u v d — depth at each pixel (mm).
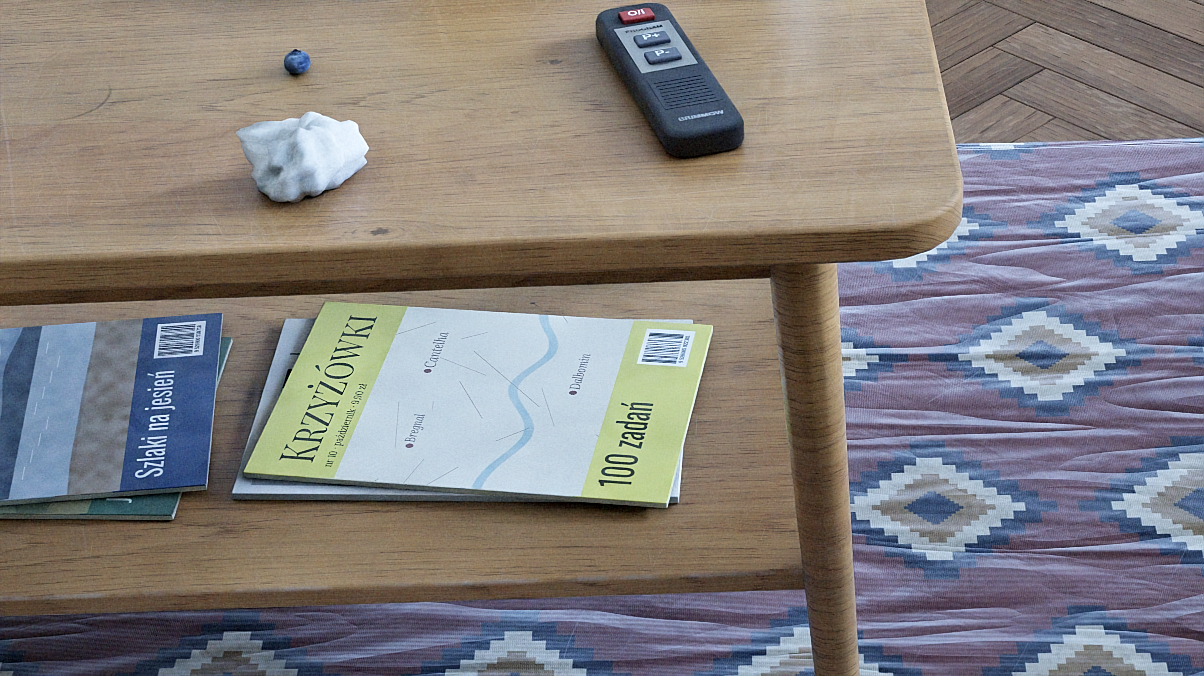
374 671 1862
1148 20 2626
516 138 1523
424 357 1848
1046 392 2104
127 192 1491
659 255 1437
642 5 1616
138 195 1488
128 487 1740
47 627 1918
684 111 1505
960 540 1954
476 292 1934
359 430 1780
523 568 1668
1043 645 1854
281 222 1457
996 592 1903
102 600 1667
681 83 1532
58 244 1448
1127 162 2391
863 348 2166
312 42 1632
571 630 1890
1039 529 1961
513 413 1788
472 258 1438
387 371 1836
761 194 1460
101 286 1449
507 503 1724
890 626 1878
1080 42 2595
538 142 1518
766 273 1534
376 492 1730
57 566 1691
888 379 2128
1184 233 2289
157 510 1726
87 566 1689
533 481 1724
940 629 1873
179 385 1834
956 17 2650
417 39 1629
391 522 1713
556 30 1631
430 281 1537
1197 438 2045
